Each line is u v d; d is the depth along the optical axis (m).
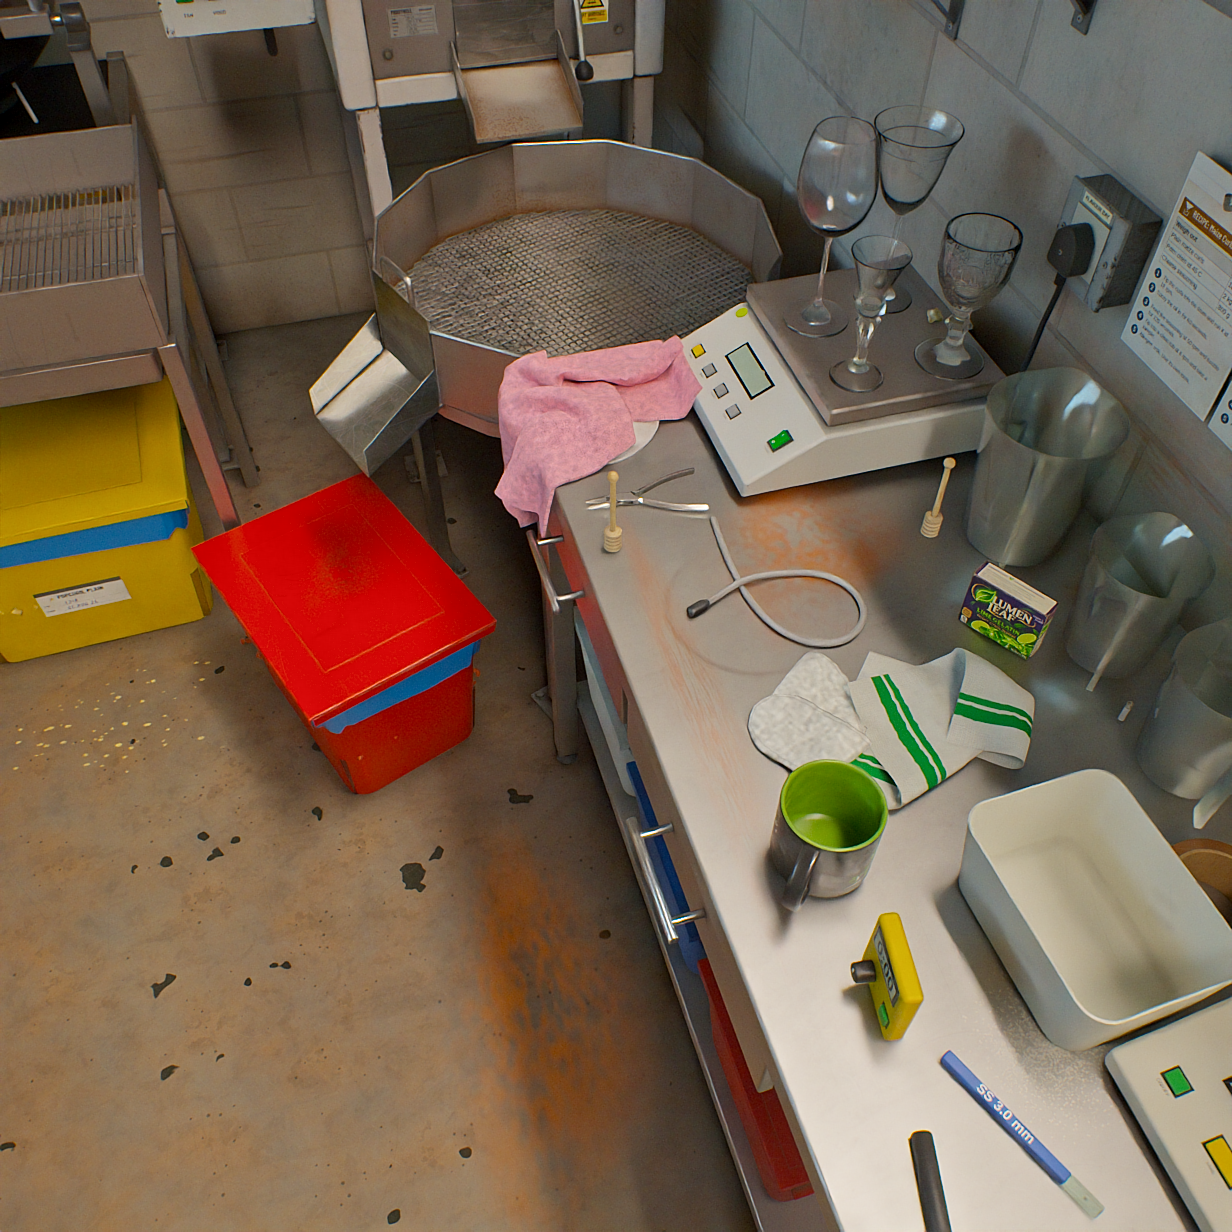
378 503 2.083
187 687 2.231
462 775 2.107
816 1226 1.437
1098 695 1.145
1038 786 0.954
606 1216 1.622
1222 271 1.056
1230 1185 0.805
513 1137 1.690
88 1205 1.621
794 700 1.110
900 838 1.034
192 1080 1.737
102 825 2.025
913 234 1.618
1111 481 1.310
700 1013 1.615
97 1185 1.638
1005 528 1.220
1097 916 0.982
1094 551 1.082
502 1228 1.610
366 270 2.984
